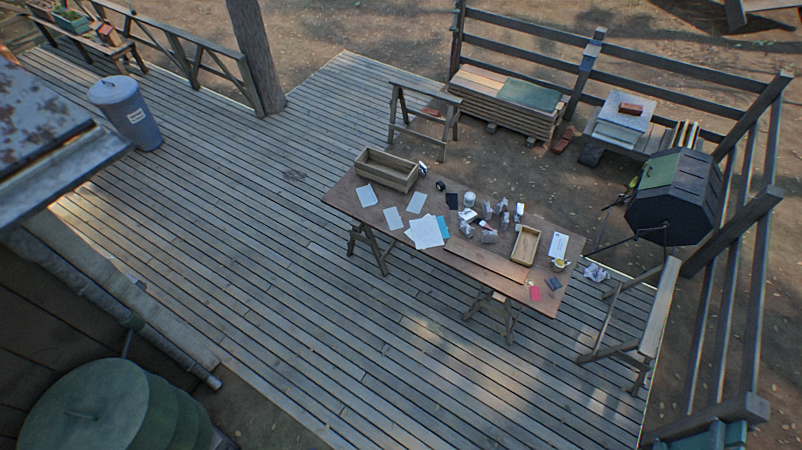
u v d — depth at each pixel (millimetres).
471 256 2982
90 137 1471
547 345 3366
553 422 3015
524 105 4607
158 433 2044
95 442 1853
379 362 3300
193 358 2990
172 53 5409
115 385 2003
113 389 1991
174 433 2170
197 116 5283
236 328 3501
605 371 3234
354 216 3253
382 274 3769
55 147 1410
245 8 4226
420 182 3470
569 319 3503
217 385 3140
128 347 2224
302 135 5028
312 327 3492
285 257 3947
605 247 3633
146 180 4592
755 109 3971
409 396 3137
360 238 3457
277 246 4013
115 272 2135
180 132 5092
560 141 4796
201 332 3506
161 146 4938
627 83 4527
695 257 3547
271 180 4565
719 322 2862
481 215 3240
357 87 5628
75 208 4354
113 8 5297
